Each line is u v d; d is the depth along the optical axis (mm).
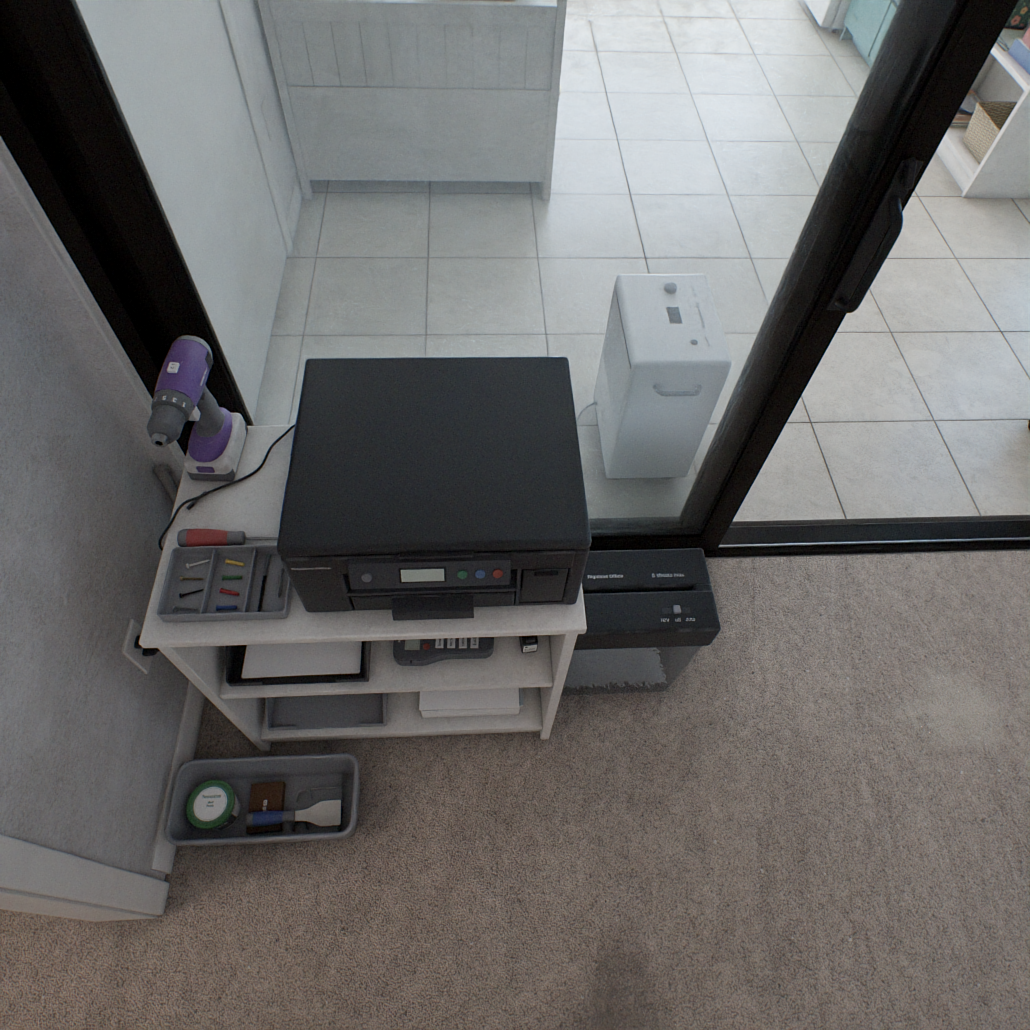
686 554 1476
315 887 1462
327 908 1442
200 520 1170
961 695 1749
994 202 2941
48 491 1089
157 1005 1343
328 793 1559
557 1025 1351
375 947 1408
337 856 1495
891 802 1602
